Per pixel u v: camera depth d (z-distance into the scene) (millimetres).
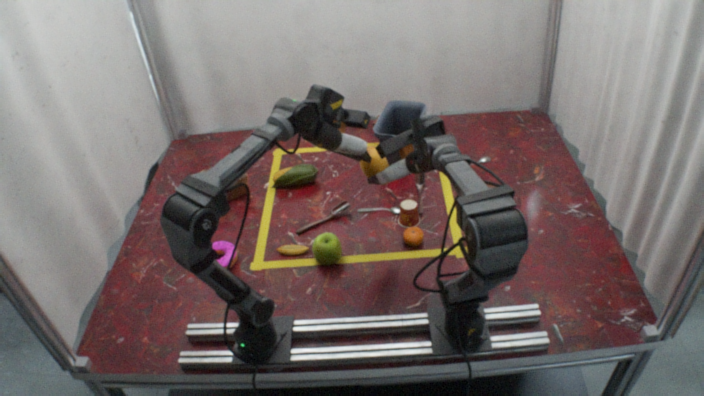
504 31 1683
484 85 1801
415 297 1223
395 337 1138
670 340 1879
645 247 1183
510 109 1965
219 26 1653
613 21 1269
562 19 1596
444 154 941
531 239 1339
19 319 2218
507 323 1132
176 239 816
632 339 1067
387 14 1644
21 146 1022
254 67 1757
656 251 1131
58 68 1204
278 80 1790
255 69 1762
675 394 1696
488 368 1089
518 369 1115
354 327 1132
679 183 1031
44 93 1130
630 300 1151
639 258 1214
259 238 1425
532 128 1752
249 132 1874
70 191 1234
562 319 1132
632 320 1106
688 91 961
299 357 1080
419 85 1808
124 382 1154
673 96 994
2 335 2143
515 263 775
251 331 1033
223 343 1157
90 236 1299
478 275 785
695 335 1878
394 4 1632
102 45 1432
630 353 1108
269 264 1345
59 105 1183
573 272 1237
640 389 1736
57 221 1152
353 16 1657
